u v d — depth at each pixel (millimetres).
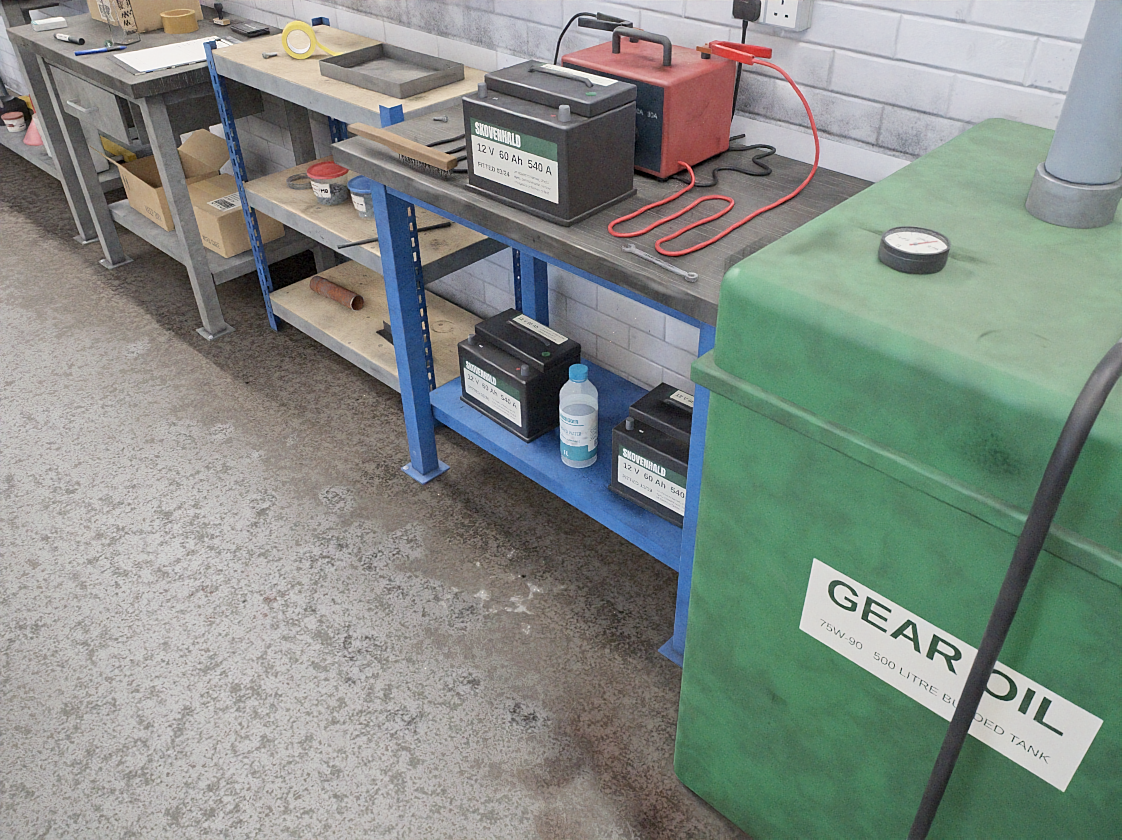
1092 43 1007
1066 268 1016
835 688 1212
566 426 1973
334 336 2653
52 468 2378
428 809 1605
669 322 2223
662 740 1708
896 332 924
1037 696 984
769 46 1712
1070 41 1364
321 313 2761
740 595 1266
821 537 1107
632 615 1952
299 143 2836
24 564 2100
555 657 1866
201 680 1833
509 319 2185
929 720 1116
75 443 2461
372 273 2963
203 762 1686
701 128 1666
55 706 1789
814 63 1664
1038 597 929
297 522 2200
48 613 1981
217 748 1709
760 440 1106
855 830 1320
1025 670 981
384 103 2047
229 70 2378
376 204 1909
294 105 2770
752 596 1248
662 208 1572
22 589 2038
